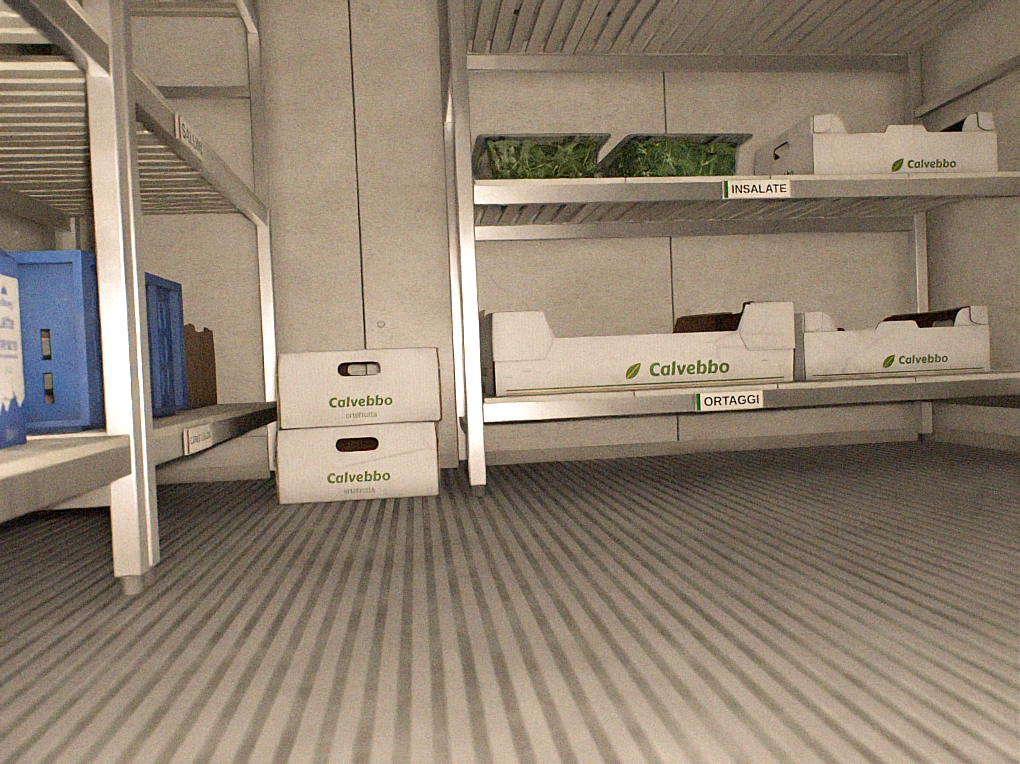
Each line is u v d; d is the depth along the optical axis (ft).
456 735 1.721
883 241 6.857
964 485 4.520
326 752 1.691
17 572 3.442
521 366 4.983
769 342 5.190
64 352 3.242
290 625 2.527
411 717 1.829
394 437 4.947
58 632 2.560
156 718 1.898
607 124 6.554
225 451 6.240
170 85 6.144
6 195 4.956
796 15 5.785
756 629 2.324
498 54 6.231
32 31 2.797
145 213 5.889
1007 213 5.942
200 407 5.434
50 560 3.618
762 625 2.334
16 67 3.116
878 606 2.460
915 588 2.654
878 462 5.614
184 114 6.160
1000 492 4.259
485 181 4.861
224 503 5.076
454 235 6.210
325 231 6.301
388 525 4.090
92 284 3.406
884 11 5.839
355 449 6.197
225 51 6.188
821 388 5.144
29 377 3.231
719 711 1.781
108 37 2.929
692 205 5.812
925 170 5.451
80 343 3.207
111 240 2.942
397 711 1.875
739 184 5.035
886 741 1.612
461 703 1.884
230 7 5.831
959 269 6.490
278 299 6.268
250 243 6.235
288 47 6.243
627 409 4.994
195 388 5.293
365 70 6.316
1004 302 6.013
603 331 6.580
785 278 6.759
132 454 2.965
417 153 6.375
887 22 5.962
